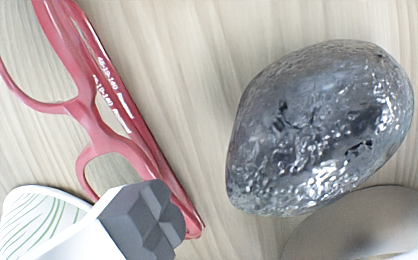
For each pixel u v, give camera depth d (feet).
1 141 0.430
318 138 0.248
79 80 0.290
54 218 0.423
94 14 0.338
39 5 0.248
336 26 0.332
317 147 0.249
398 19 0.319
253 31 0.341
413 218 0.340
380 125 0.250
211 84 0.373
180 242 0.275
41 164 0.443
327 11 0.325
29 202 0.435
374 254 0.319
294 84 0.257
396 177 0.422
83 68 0.284
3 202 0.496
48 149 0.429
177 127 0.402
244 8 0.330
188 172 0.433
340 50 0.266
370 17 0.323
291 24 0.335
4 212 0.447
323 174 0.255
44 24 0.258
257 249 0.499
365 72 0.252
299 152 0.254
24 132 0.419
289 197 0.268
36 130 0.416
